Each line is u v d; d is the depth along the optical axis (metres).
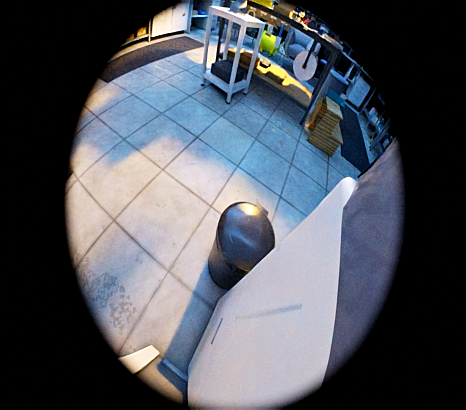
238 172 1.337
